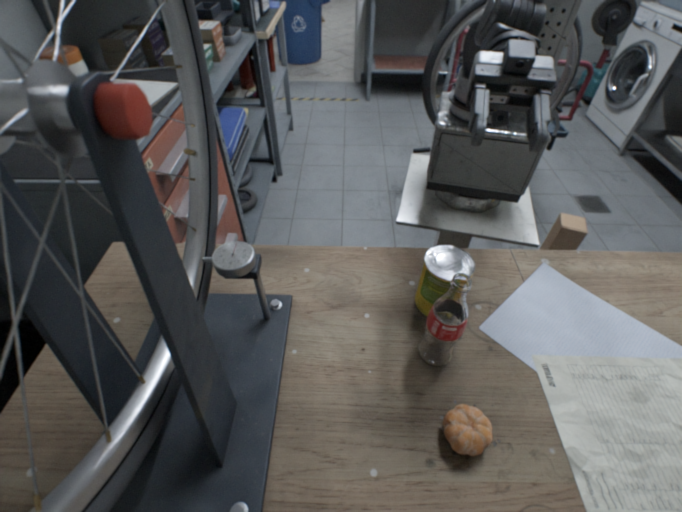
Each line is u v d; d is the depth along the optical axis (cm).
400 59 332.3
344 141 279.1
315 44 388.4
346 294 62.8
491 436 43.5
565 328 58.2
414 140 281.2
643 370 53.2
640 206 226.2
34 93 19.0
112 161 21.6
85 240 79.3
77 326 32.8
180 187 97.9
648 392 50.9
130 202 23.5
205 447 44.4
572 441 46.3
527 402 49.9
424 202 102.1
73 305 32.3
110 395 37.6
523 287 64.1
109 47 117.0
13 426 46.9
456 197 97.2
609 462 44.6
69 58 94.0
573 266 68.0
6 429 46.6
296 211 218.6
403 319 59.3
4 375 90.4
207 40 141.5
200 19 184.3
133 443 31.8
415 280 65.2
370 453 45.3
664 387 51.4
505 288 64.1
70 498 24.7
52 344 30.3
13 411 48.2
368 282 64.8
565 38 81.6
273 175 239.4
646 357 54.8
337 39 464.8
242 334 55.6
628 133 264.9
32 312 28.1
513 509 41.2
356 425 47.6
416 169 113.9
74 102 19.0
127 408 33.2
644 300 62.6
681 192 237.5
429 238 203.2
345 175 246.2
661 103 247.9
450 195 98.6
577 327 58.4
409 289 63.7
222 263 44.8
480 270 67.1
